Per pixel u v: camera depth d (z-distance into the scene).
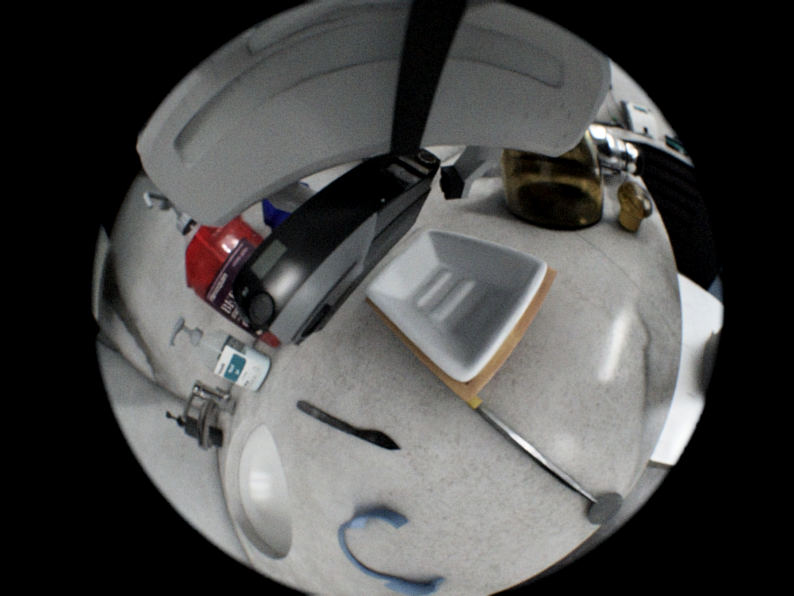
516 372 0.099
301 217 0.061
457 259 0.143
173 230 0.142
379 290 0.150
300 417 0.159
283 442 0.144
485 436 0.084
